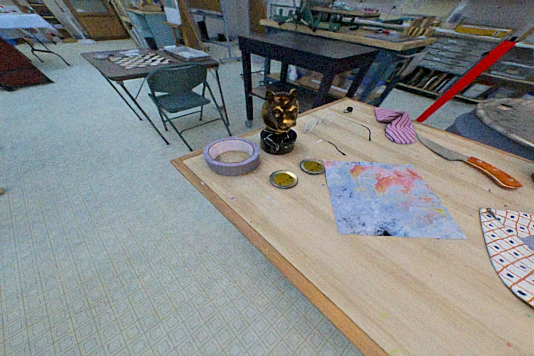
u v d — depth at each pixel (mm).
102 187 1240
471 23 2288
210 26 4545
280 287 874
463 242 269
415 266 241
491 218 300
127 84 2497
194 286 859
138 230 1038
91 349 696
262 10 4138
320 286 219
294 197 312
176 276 884
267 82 2528
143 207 1146
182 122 1878
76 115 1870
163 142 1625
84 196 1181
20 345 694
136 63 1141
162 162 1443
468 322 201
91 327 740
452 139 473
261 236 260
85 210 1111
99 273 877
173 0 2320
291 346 730
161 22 2702
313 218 285
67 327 736
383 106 2413
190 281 872
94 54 1252
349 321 196
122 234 1017
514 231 282
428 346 186
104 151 1500
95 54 1253
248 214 284
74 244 966
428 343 187
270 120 323
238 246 1003
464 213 307
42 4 3380
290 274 226
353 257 245
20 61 2095
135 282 858
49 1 3574
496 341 191
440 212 304
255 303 824
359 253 250
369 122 515
